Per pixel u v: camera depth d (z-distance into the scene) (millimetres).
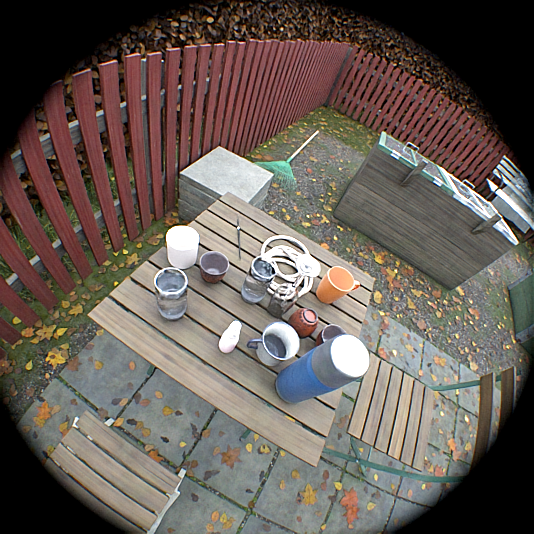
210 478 992
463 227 1724
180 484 949
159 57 877
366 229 2153
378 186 1854
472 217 1643
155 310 596
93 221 1101
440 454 1284
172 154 1347
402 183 1735
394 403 912
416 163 1723
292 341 587
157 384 1144
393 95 3245
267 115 2167
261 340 551
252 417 525
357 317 748
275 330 607
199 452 1037
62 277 1098
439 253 1959
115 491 564
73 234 1030
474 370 1700
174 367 538
